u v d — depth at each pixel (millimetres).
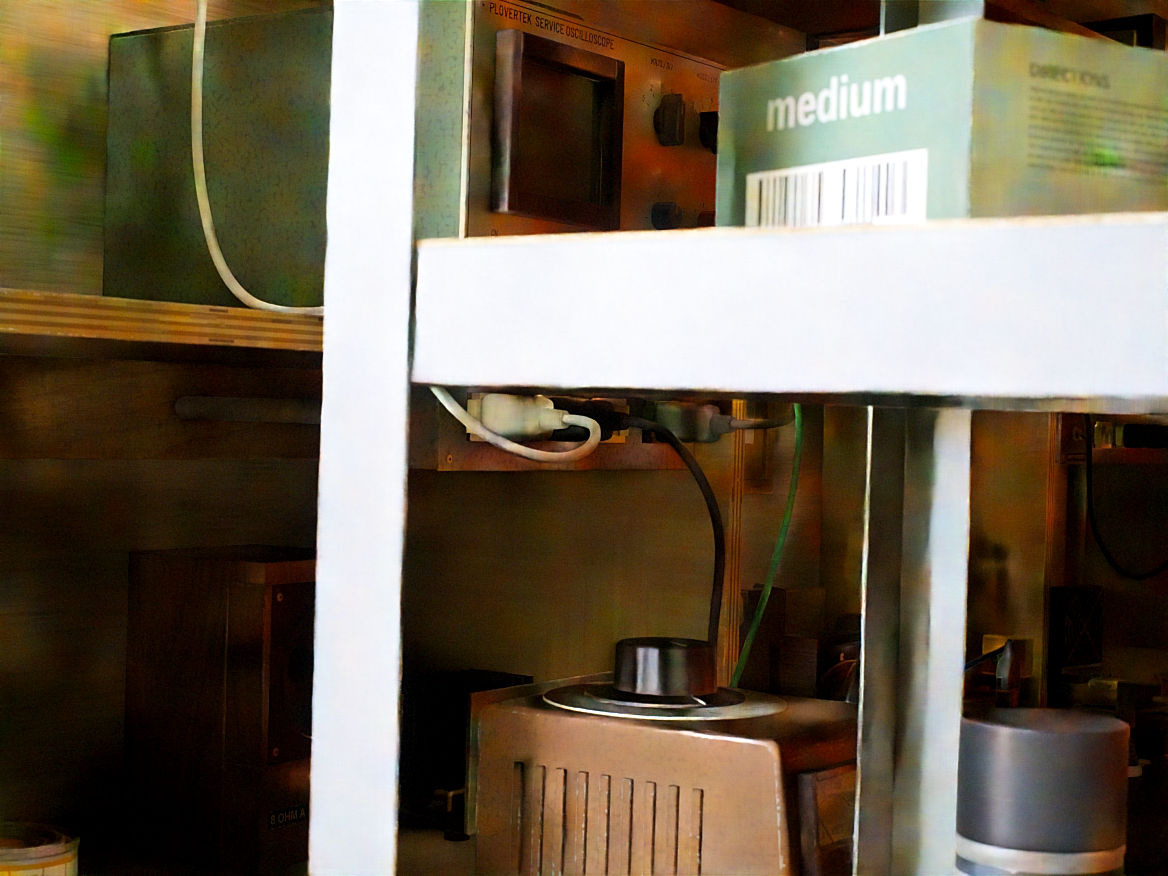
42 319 914
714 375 519
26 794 1386
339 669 595
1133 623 2703
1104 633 2728
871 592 877
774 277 508
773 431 2139
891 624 893
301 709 1265
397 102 583
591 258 543
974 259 475
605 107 1261
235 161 1263
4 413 1314
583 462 1264
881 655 886
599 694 1091
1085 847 749
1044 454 2058
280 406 1333
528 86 1201
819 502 2255
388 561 584
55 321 920
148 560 1264
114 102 1328
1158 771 1691
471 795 1331
